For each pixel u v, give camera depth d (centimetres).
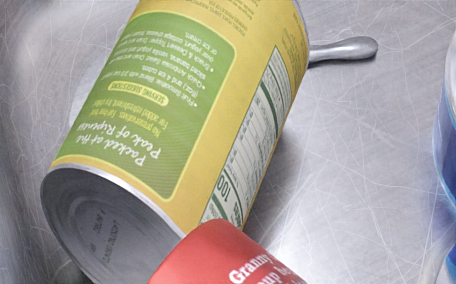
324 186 38.1
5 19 40.4
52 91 41.0
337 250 36.5
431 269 35.9
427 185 38.0
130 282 33.9
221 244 27.4
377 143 39.2
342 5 43.4
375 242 36.7
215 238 27.5
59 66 41.7
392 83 40.9
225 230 28.2
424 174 38.3
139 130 30.3
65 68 41.7
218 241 27.4
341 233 36.9
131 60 32.3
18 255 31.9
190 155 30.5
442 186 37.9
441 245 36.4
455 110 35.0
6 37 40.5
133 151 29.9
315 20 42.9
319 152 39.0
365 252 36.4
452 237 36.6
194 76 31.7
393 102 40.3
